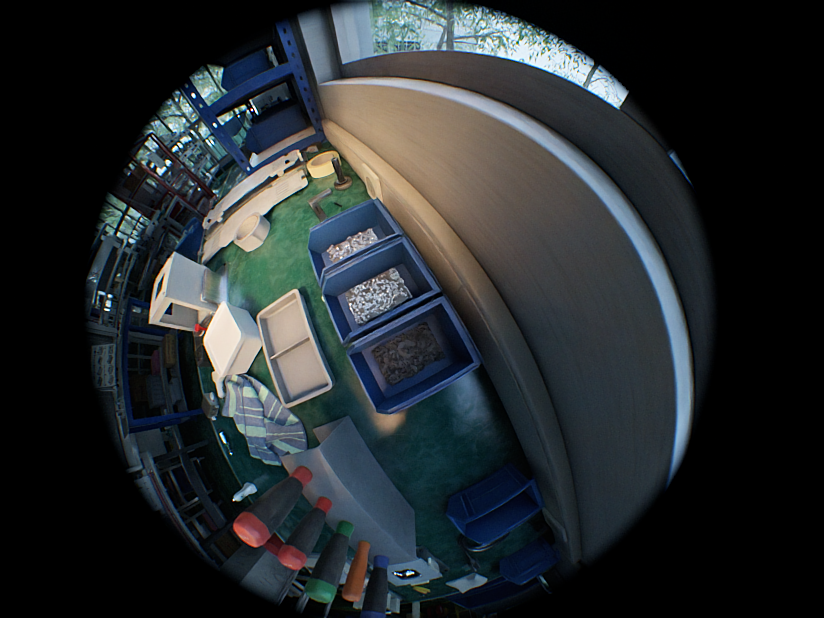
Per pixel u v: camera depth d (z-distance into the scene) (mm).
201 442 733
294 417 246
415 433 241
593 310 79
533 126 64
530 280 134
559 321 117
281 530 163
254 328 268
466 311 228
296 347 274
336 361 272
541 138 57
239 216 370
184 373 1021
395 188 233
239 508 625
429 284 224
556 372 138
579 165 51
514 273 151
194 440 821
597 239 58
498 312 182
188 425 863
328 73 206
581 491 93
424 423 244
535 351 165
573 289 91
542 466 152
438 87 95
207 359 212
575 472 112
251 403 233
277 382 241
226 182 1921
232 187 1788
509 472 190
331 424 241
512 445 223
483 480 207
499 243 150
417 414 248
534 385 159
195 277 232
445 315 225
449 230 209
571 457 123
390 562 87
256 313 298
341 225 278
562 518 95
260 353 278
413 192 229
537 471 170
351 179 381
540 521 151
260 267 325
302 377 263
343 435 197
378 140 228
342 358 273
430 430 241
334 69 199
